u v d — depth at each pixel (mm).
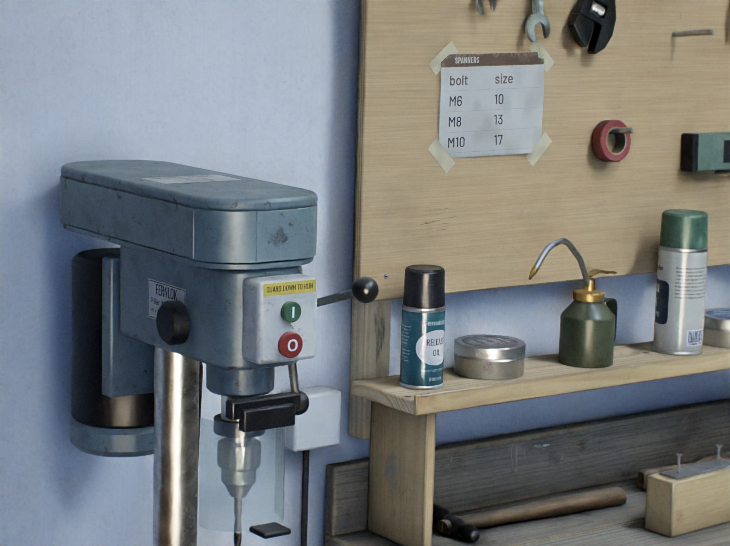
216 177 1875
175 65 2088
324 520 2313
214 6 2107
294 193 1761
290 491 2274
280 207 1728
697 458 2664
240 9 2128
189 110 2107
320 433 2238
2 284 2001
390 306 2282
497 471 2435
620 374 2352
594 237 2455
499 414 2462
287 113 2188
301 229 1747
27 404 2041
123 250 1876
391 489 2262
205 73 2113
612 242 2477
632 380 2366
